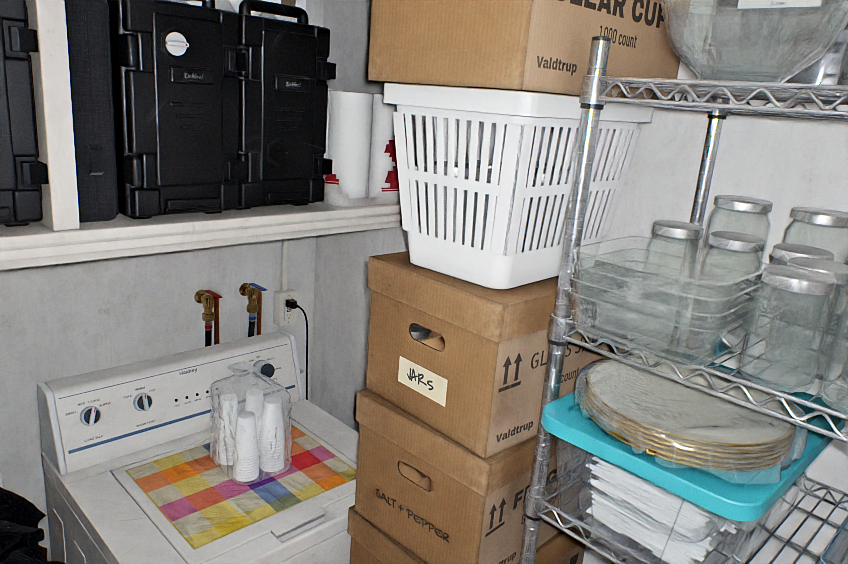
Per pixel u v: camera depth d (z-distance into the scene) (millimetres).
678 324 1267
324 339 2280
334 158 1660
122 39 1196
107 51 1220
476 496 1051
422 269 1108
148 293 1868
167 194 1314
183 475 1542
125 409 1616
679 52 1096
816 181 1134
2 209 1117
